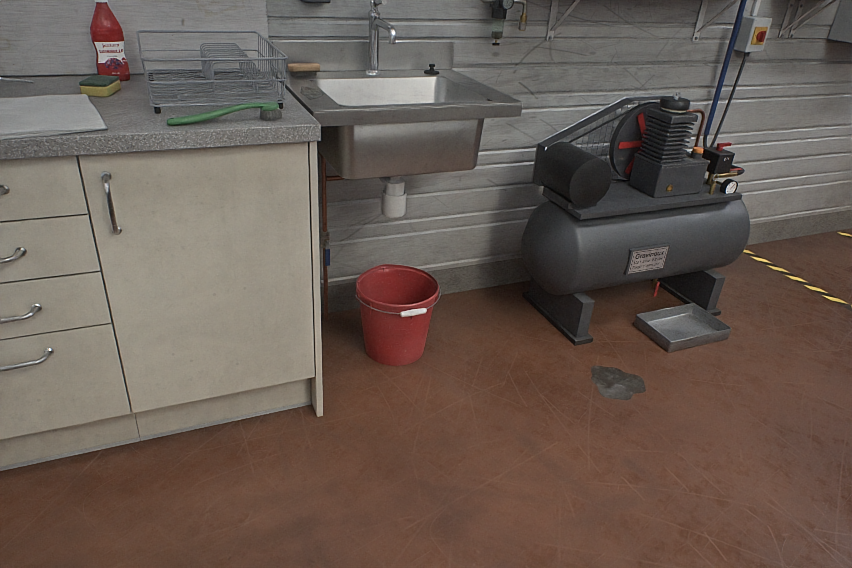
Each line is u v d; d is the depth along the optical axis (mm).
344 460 1751
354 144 1660
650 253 2258
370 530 1552
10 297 1390
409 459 1769
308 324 1730
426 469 1740
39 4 1612
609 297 2657
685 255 2349
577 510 1646
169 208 1434
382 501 1633
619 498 1690
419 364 2163
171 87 1664
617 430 1928
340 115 1572
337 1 1899
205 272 1541
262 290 1626
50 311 1439
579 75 2355
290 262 1619
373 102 1957
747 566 1526
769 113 2841
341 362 2146
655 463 1814
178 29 1760
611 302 2621
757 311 2628
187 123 1366
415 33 2038
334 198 2200
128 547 1470
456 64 2157
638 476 1765
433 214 2392
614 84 2436
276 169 1489
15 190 1295
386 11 1969
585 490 1708
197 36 1787
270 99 1522
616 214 2172
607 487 1722
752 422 1999
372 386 2043
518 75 2255
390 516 1593
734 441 1916
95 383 1566
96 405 1595
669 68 2503
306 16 1885
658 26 2393
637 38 2386
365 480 1692
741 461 1842
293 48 1900
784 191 3140
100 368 1552
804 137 3009
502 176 2434
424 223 2395
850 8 2650
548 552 1527
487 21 2122
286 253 1603
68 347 1495
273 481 1670
